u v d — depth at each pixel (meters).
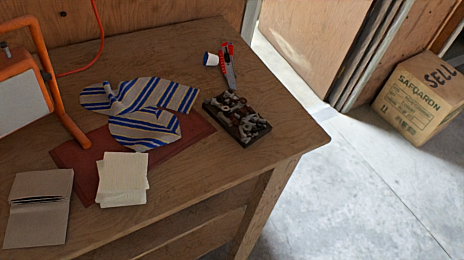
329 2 1.887
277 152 0.699
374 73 1.942
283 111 0.780
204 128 0.709
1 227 0.520
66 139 0.645
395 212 1.731
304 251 1.528
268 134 0.727
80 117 0.684
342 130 2.055
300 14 2.131
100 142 0.650
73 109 0.694
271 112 0.772
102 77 0.766
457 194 1.864
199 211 0.955
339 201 1.726
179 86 0.780
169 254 1.141
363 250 1.572
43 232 0.522
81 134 0.637
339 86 2.069
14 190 0.544
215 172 0.645
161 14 0.909
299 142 0.725
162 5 0.890
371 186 1.816
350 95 2.036
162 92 0.757
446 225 1.722
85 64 0.785
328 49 2.002
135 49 0.845
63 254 0.511
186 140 0.682
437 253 1.611
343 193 1.761
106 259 0.837
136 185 0.558
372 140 2.037
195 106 0.750
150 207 0.581
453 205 1.811
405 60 1.971
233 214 1.268
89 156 0.626
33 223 0.530
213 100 0.732
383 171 1.895
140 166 0.581
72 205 0.563
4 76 0.476
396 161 1.957
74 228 0.539
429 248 1.623
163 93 0.755
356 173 1.858
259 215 1.020
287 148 0.710
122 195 0.558
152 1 0.866
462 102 1.837
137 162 0.585
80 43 0.830
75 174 0.598
